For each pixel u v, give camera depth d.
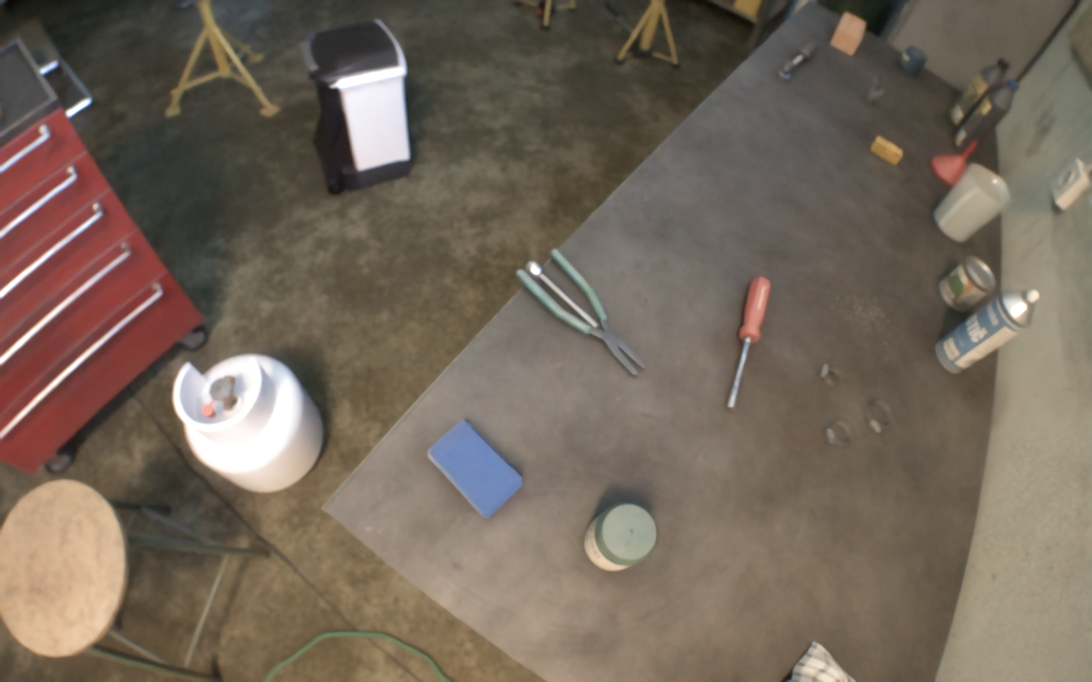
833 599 0.555
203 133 1.926
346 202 1.844
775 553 0.575
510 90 2.332
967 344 0.714
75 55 2.127
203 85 2.086
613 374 0.662
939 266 0.896
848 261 0.847
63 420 1.069
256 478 1.135
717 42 2.954
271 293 1.606
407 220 1.844
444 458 0.546
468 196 1.947
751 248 0.817
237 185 1.809
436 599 0.497
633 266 0.756
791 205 0.893
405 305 1.667
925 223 0.957
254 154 1.902
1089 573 0.407
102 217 0.912
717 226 0.829
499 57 2.469
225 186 1.798
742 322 0.738
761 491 0.613
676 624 0.520
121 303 1.079
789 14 2.788
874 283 0.833
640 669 0.491
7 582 0.610
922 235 0.934
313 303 1.614
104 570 0.678
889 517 0.619
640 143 2.276
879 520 0.615
